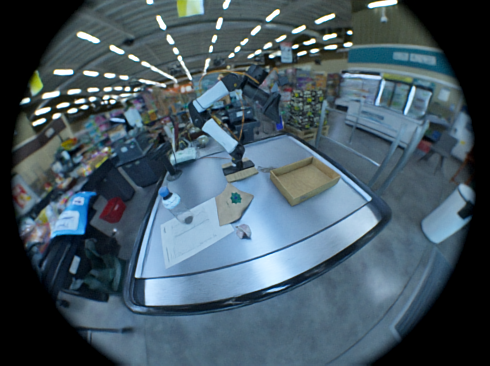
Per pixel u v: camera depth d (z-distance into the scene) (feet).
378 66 9.250
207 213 1.643
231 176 2.161
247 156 2.738
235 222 1.484
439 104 4.278
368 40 8.431
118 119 5.202
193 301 0.835
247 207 1.646
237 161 2.064
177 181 2.346
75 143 5.094
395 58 6.693
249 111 6.205
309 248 1.122
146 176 6.248
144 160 5.686
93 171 3.631
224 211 1.561
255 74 1.191
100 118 10.685
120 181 5.407
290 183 1.871
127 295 0.709
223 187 2.033
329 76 18.955
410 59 5.149
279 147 2.881
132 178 5.961
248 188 1.937
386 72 8.697
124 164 5.188
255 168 2.253
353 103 9.070
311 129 8.136
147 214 1.603
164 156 2.154
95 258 1.869
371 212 1.234
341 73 13.333
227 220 1.476
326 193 1.609
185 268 1.072
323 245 1.109
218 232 1.396
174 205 1.231
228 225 1.459
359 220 1.208
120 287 1.833
